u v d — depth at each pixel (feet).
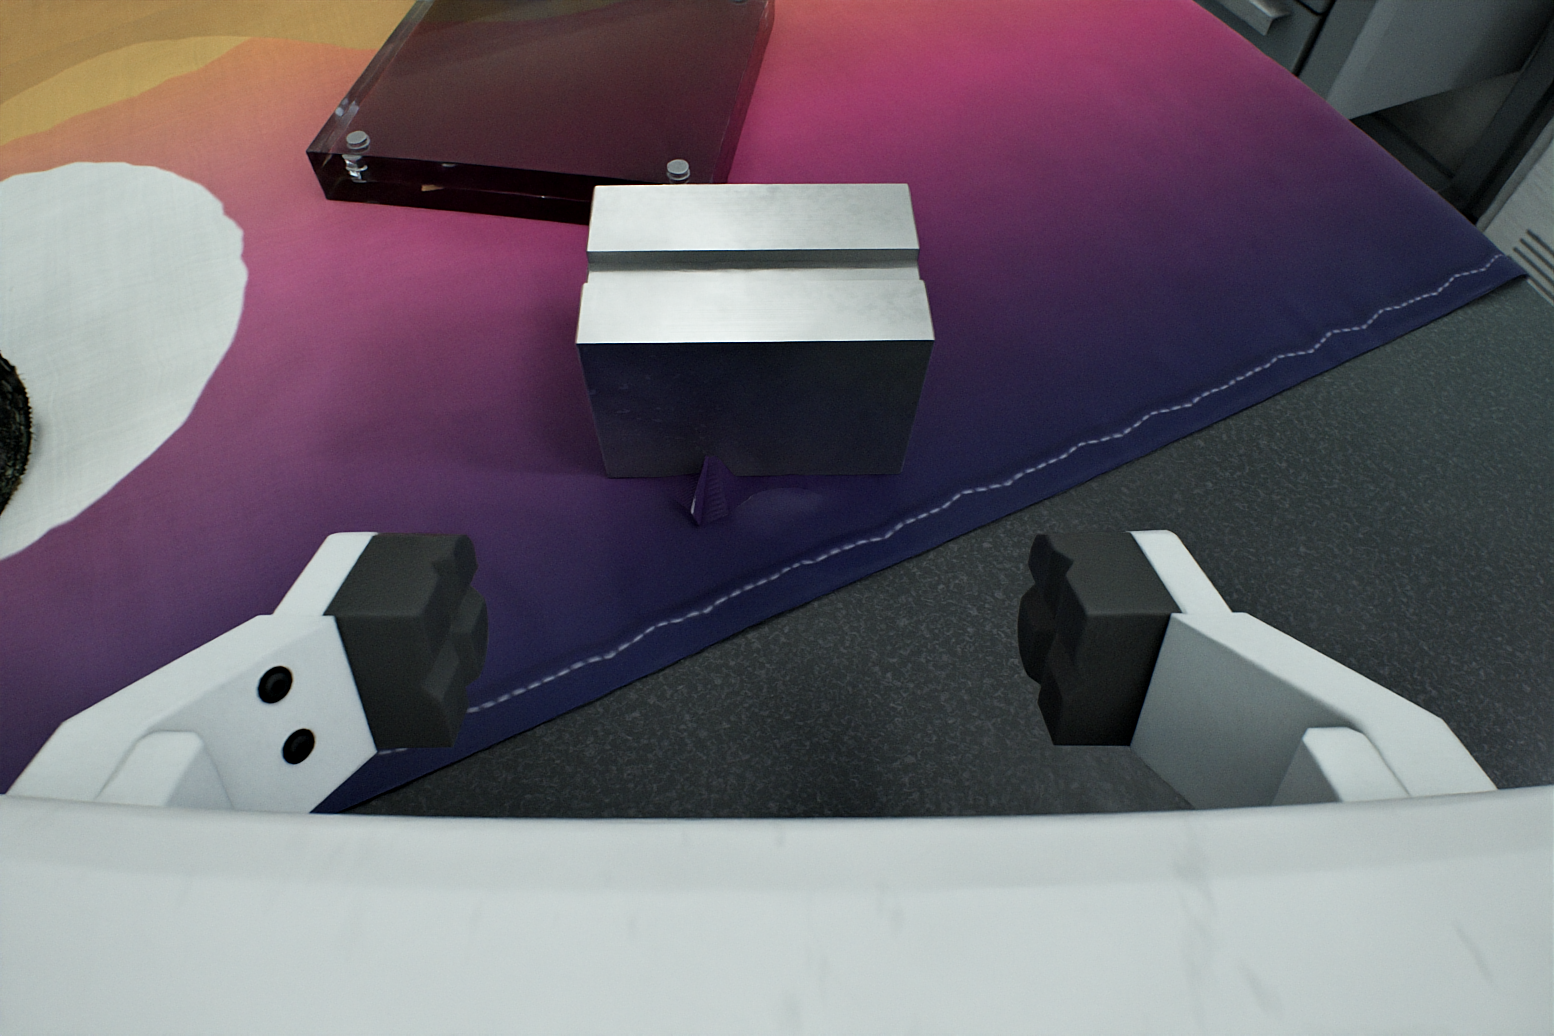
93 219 0.744
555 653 0.537
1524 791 0.180
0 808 0.172
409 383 0.644
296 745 0.272
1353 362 0.671
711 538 0.574
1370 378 0.662
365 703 0.296
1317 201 0.767
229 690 0.248
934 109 0.822
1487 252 0.728
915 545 0.578
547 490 0.597
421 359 0.656
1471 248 0.730
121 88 0.852
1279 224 0.749
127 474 0.601
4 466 0.573
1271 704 0.253
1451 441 0.632
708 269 0.533
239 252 0.718
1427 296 0.708
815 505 0.593
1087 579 0.295
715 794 0.496
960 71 0.856
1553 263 3.586
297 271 0.705
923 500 0.596
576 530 0.581
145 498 0.591
